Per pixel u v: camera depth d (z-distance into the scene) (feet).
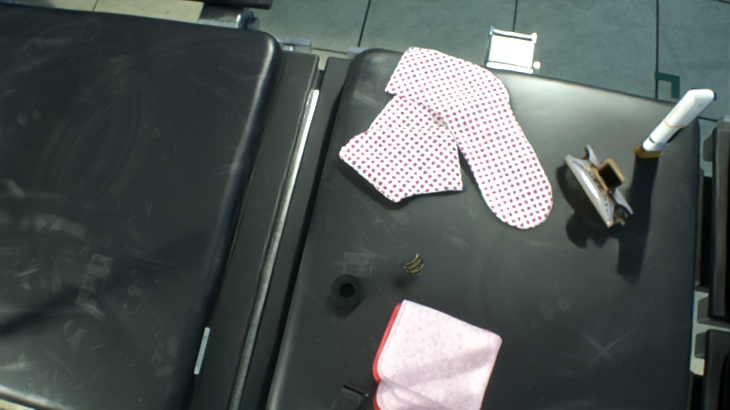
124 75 2.397
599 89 2.271
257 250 2.305
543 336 1.989
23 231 2.205
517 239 2.104
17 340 2.077
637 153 2.173
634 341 1.966
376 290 2.068
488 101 2.237
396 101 2.278
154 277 2.123
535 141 2.209
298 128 2.458
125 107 2.355
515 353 1.977
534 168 2.165
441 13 5.664
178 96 2.356
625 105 2.242
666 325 1.978
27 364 2.048
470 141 2.211
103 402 1.995
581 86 2.274
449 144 2.204
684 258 2.052
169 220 2.191
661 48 5.444
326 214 2.166
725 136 2.350
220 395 2.143
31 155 2.307
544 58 5.461
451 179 2.158
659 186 2.139
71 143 2.316
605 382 1.928
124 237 2.176
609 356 1.954
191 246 2.154
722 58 5.384
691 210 2.106
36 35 2.493
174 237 2.167
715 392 2.045
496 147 2.197
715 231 2.233
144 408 1.985
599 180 1.983
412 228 2.132
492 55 2.527
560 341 1.981
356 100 2.296
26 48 2.474
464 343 1.949
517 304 2.030
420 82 2.287
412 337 1.968
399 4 5.718
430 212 2.149
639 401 1.901
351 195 2.182
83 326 2.076
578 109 2.242
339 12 5.724
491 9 5.653
